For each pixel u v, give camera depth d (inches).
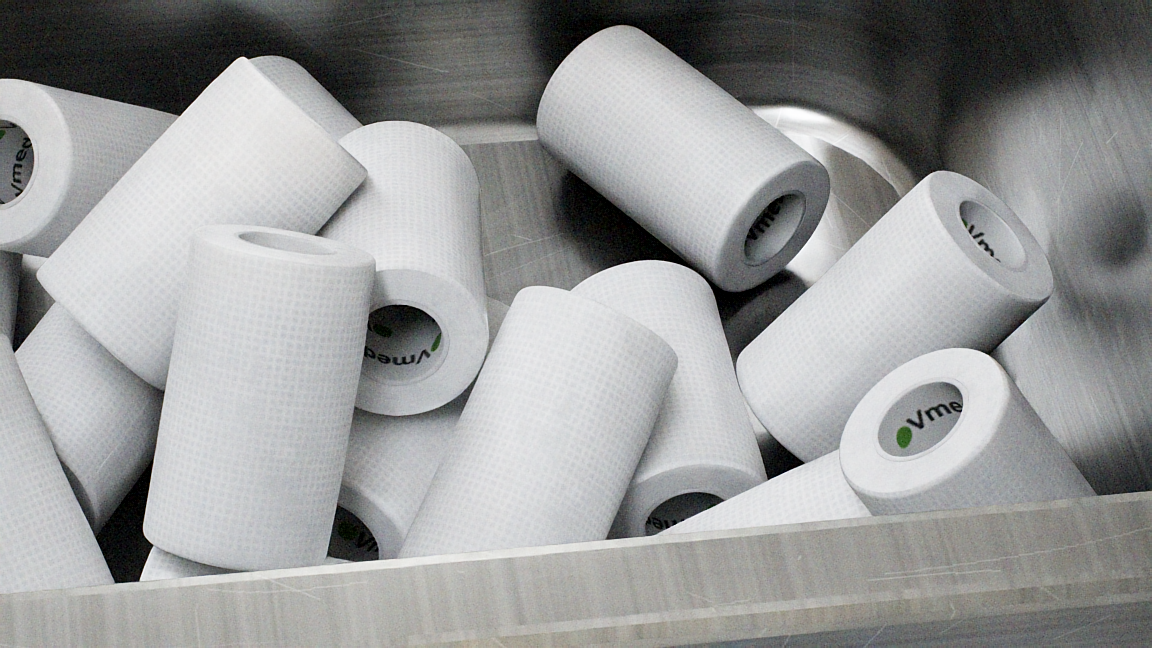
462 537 31.59
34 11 36.95
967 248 33.21
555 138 37.60
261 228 31.94
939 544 23.85
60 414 33.08
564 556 23.62
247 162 32.18
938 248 33.19
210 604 23.16
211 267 30.70
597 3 38.10
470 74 38.47
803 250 37.76
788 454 35.48
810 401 34.17
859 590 23.51
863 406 30.95
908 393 30.74
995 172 35.95
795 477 31.58
